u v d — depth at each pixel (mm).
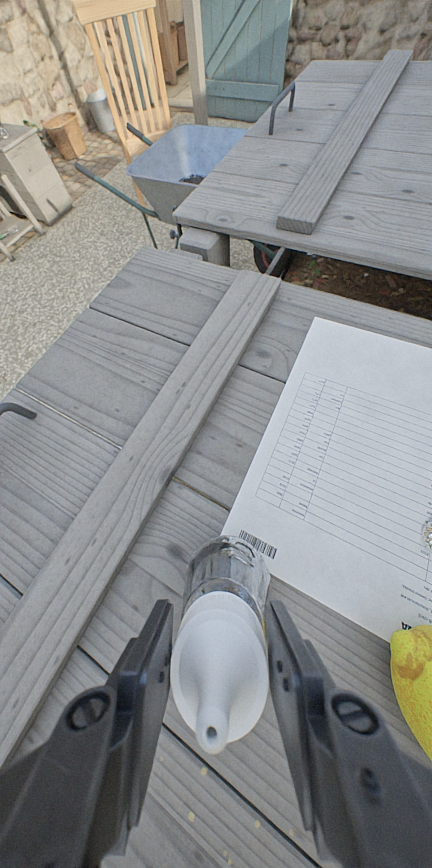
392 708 153
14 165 1755
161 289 330
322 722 52
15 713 156
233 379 262
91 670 175
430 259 304
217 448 233
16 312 1722
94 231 2041
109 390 272
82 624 173
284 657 65
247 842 138
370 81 492
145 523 207
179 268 344
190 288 325
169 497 219
